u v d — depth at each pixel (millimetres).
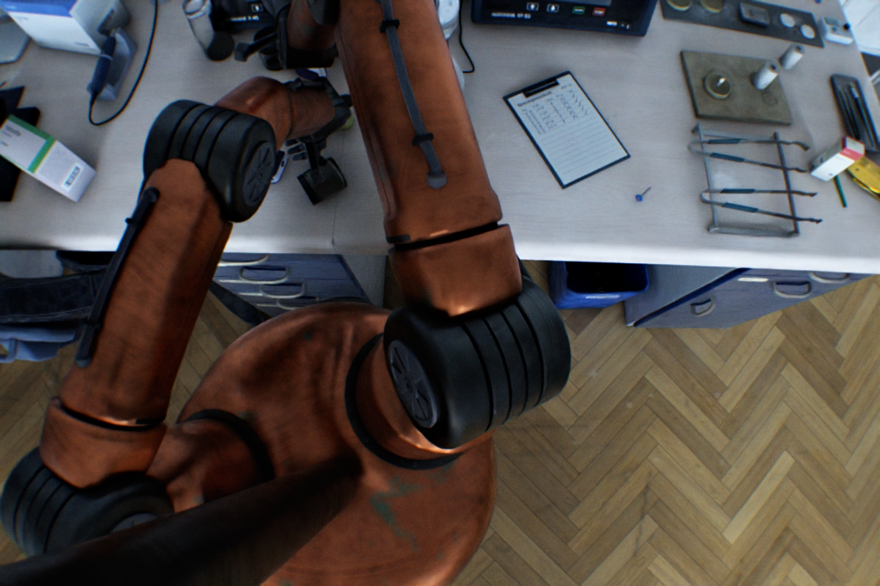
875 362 1799
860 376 1782
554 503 1645
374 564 464
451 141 323
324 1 329
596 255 887
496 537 1611
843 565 1582
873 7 1684
